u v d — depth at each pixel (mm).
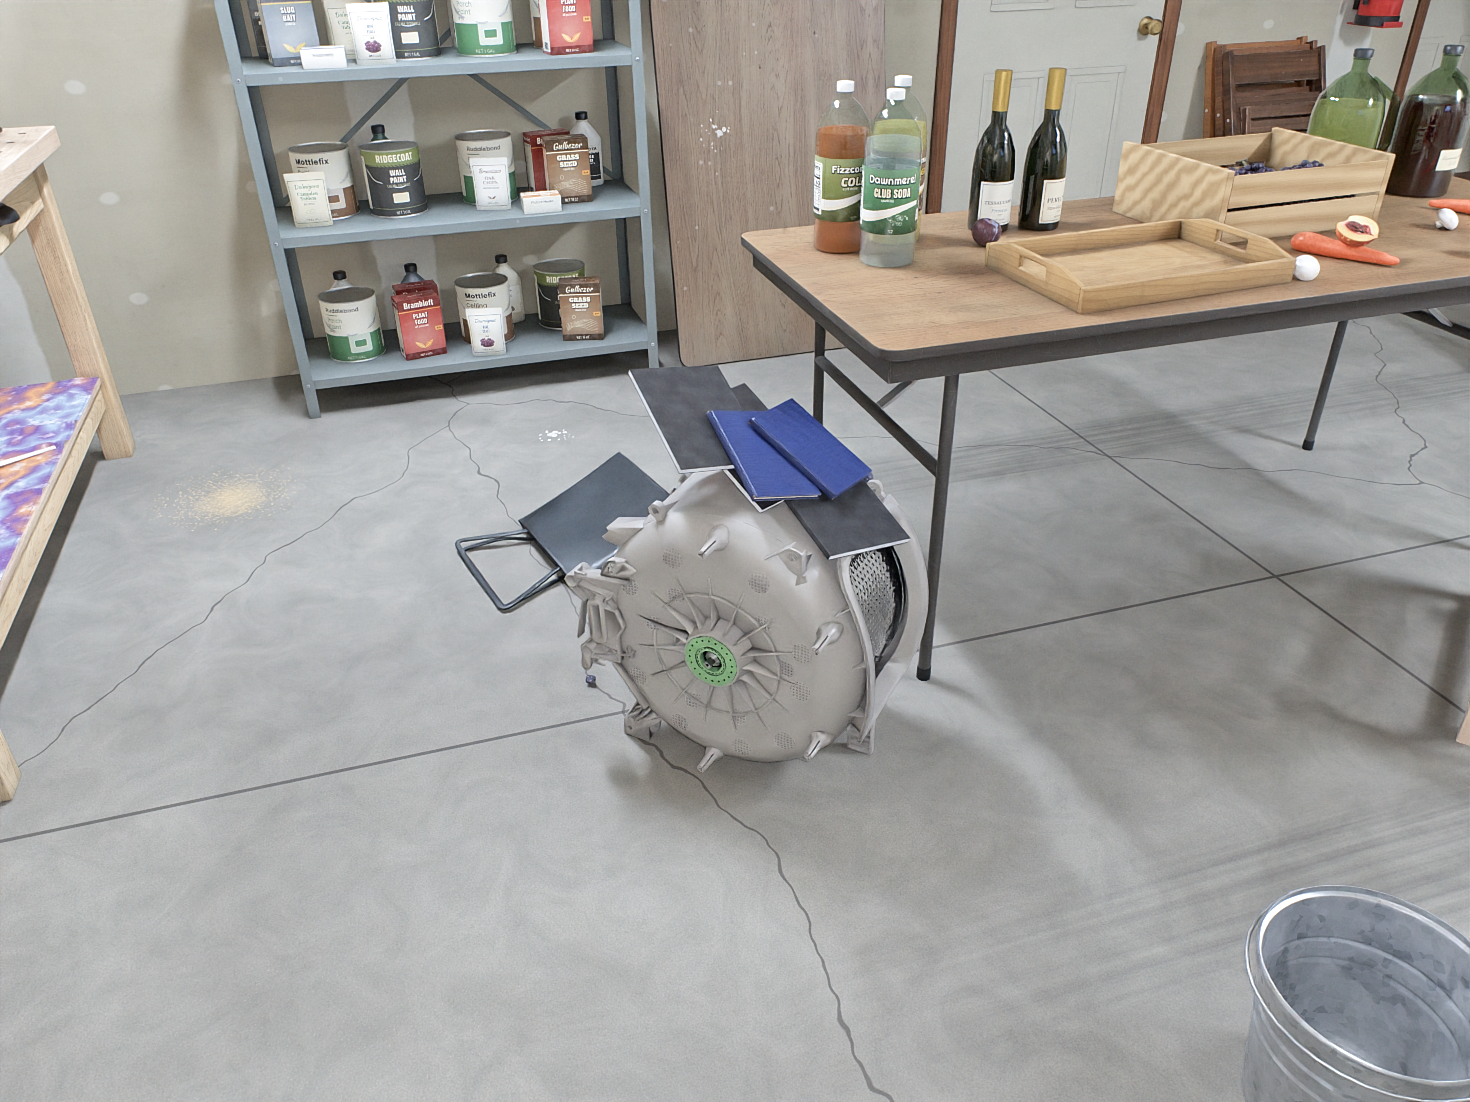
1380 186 2275
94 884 1783
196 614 2451
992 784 1956
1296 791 1932
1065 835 1849
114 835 1875
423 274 3641
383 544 2705
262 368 3633
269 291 3522
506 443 3193
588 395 3490
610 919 1709
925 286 2023
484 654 2309
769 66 3429
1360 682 2192
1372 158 2282
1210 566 2571
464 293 3461
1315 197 2231
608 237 3768
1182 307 1905
